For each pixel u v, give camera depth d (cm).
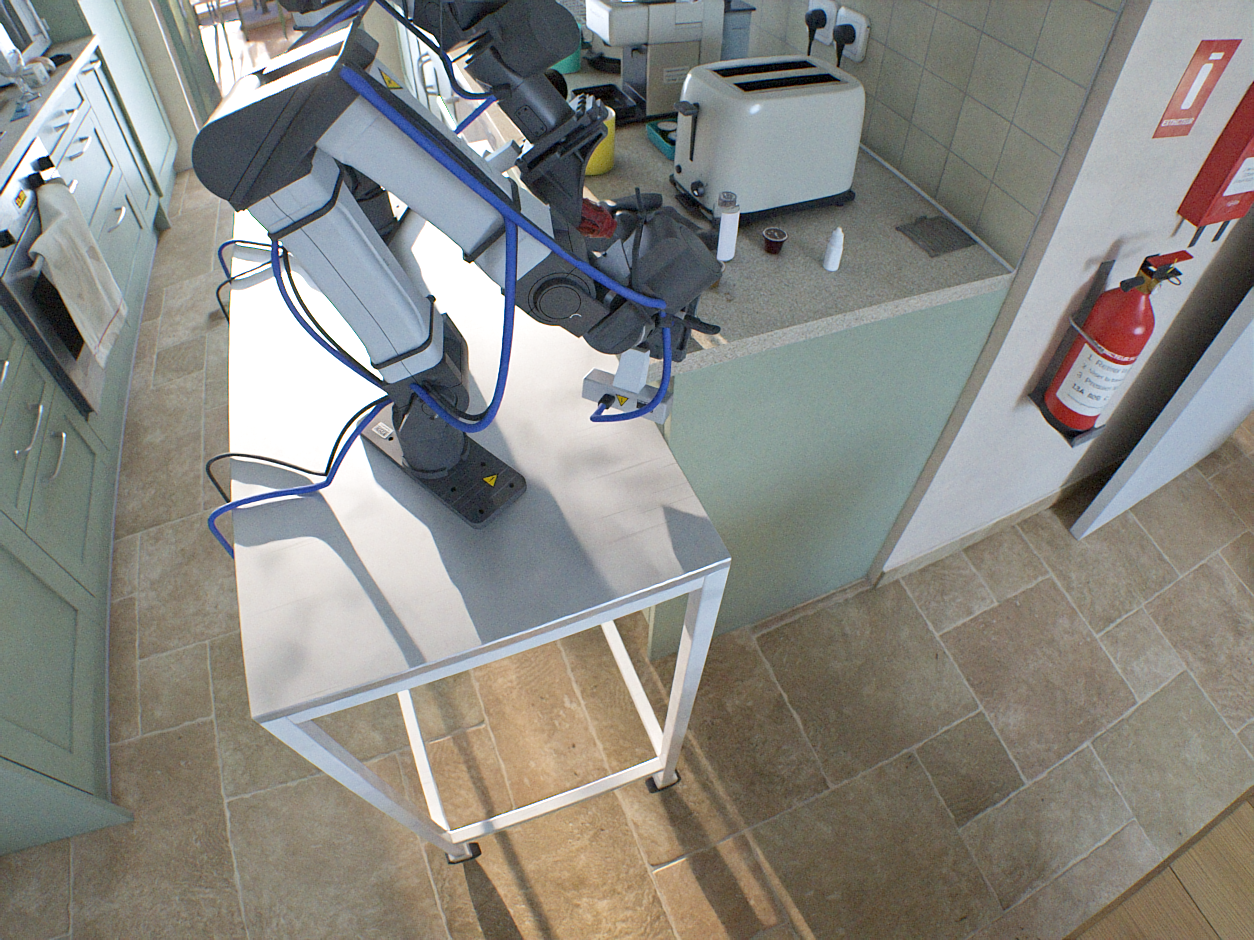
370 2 40.8
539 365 78.8
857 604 161.8
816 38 115.9
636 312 56.6
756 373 90.0
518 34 55.9
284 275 91.3
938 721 143.0
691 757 140.5
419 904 121.3
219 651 154.0
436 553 63.8
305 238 46.2
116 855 122.0
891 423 113.8
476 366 78.9
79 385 155.9
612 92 126.1
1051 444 145.2
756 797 134.8
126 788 131.4
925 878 122.1
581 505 67.0
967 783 133.7
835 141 92.5
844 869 124.6
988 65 83.7
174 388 210.1
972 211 98.2
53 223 143.5
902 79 101.2
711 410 92.4
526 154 66.3
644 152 114.0
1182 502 177.9
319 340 62.3
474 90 133.5
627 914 120.9
